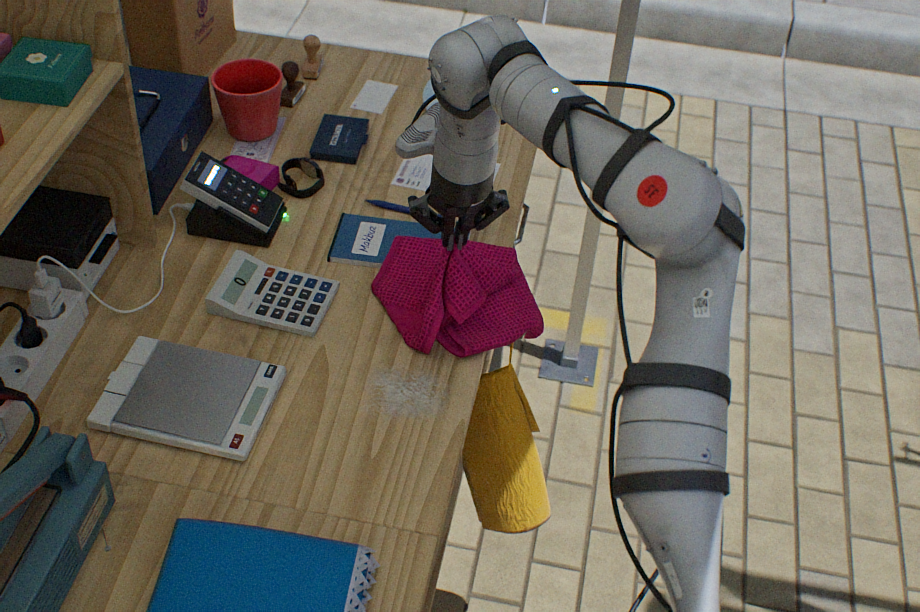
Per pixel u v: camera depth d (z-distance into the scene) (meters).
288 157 1.796
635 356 2.577
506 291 1.586
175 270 1.594
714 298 1.008
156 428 1.359
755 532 2.243
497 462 1.726
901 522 2.277
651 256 1.069
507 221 1.707
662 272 1.051
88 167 1.545
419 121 1.358
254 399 1.404
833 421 2.470
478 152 1.295
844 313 2.714
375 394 1.444
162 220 1.671
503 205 1.425
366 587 1.221
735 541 2.224
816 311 2.714
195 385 1.411
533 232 2.877
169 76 1.797
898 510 2.300
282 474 1.346
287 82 1.886
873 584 2.168
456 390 1.455
